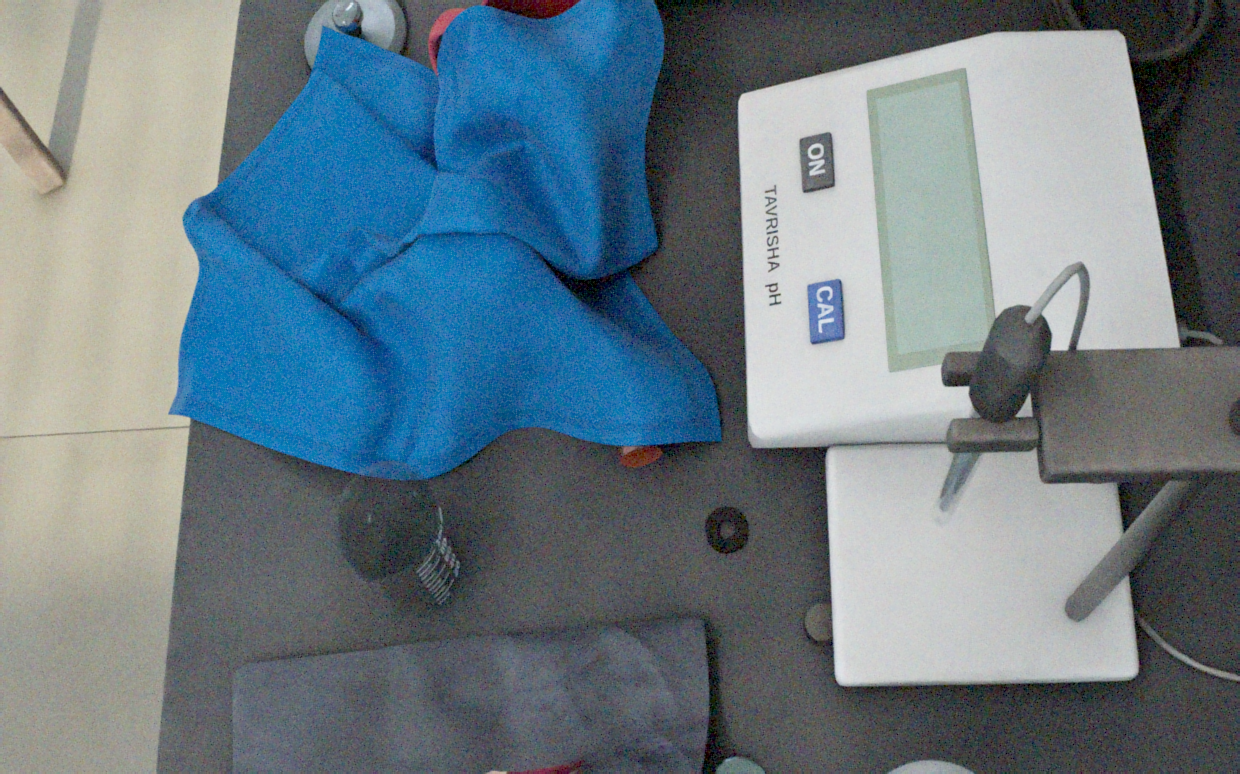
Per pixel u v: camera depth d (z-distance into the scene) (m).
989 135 0.628
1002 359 0.367
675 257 0.704
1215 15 0.724
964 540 0.605
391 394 0.674
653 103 0.742
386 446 0.674
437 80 0.753
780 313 0.645
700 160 0.725
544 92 0.634
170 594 1.593
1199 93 0.706
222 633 0.653
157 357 1.721
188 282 1.760
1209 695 0.586
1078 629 0.584
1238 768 0.572
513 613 0.640
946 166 0.631
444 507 0.665
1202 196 0.682
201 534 0.674
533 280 0.631
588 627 0.630
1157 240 0.594
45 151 1.791
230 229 0.714
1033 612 0.589
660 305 0.694
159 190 1.823
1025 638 0.585
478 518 0.661
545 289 0.632
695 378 0.657
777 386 0.631
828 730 0.602
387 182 0.721
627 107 0.662
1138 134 0.616
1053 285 0.348
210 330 0.718
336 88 0.746
